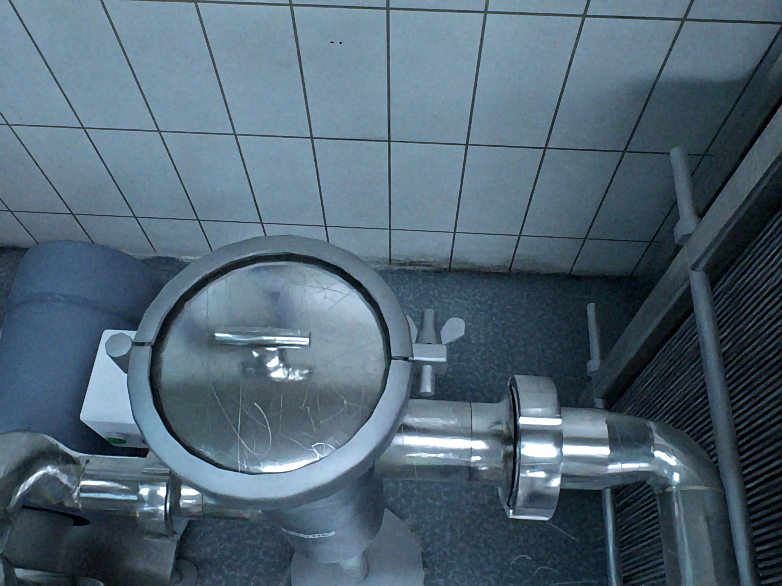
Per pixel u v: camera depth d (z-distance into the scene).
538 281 1.417
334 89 0.998
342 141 1.097
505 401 0.453
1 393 0.898
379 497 0.575
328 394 0.342
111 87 1.023
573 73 0.945
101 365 0.867
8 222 1.374
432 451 0.439
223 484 0.319
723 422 0.594
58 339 0.933
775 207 0.566
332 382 0.345
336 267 0.380
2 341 0.948
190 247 1.417
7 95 1.052
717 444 0.592
